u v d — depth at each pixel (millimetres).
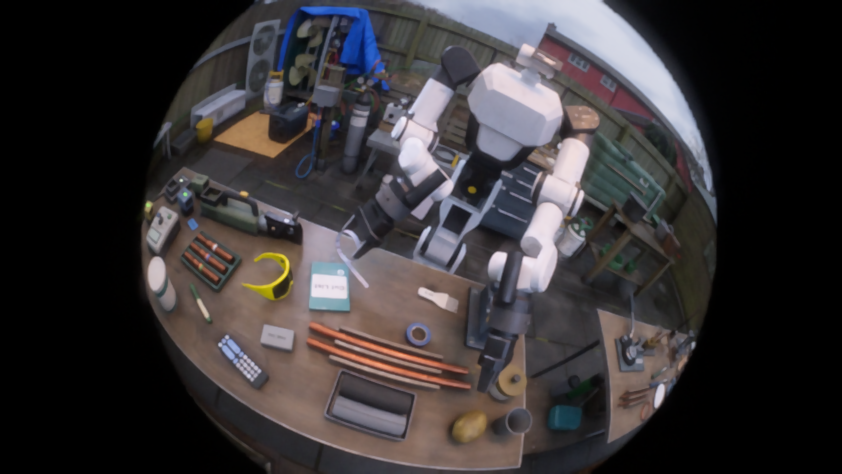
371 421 435
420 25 3243
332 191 2184
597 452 1048
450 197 1040
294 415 415
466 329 730
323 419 437
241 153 2123
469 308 779
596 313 893
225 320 491
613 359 727
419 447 455
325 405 463
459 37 3417
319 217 1929
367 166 2166
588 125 642
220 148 2067
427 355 614
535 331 1831
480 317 757
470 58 659
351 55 2855
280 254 694
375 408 470
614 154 3203
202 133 1891
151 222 483
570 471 932
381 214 616
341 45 2867
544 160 1961
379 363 557
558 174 654
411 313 717
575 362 1712
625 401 579
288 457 734
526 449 883
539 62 585
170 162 1622
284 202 1904
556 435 958
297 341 546
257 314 546
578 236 2373
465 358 666
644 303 2677
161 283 333
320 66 2849
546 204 625
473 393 595
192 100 1820
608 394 621
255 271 624
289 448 784
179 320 403
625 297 2591
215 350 423
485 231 2503
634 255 3574
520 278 503
